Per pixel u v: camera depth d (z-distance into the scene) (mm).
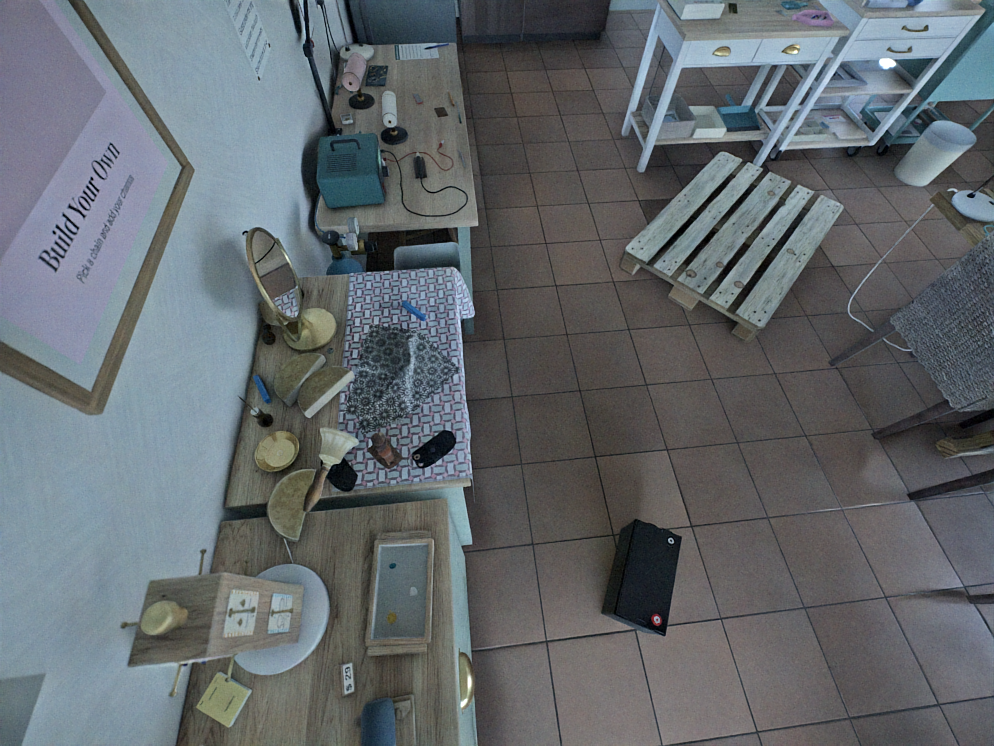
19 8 508
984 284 1470
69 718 511
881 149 2983
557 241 2535
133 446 642
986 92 2658
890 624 1582
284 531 798
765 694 1469
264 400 948
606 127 3128
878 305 2343
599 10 3555
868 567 1678
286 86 1401
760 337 2218
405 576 791
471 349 2144
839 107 3058
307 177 1534
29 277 494
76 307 551
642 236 2367
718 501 1793
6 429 468
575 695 1456
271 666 709
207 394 836
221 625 513
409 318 1092
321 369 985
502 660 1501
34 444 497
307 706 700
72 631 524
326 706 701
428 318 1095
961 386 1617
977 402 1581
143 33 740
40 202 514
